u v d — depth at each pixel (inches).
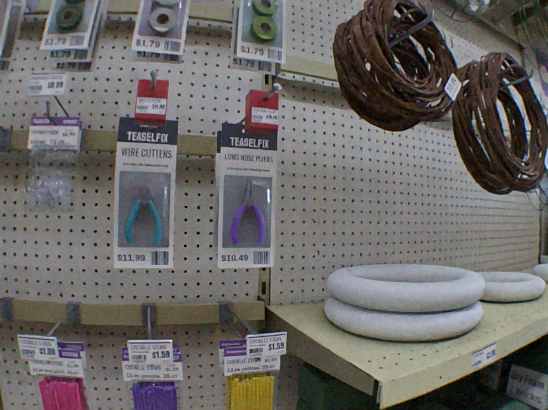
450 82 20.61
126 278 24.54
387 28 19.48
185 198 26.28
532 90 26.44
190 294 26.18
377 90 20.01
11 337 20.82
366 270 26.82
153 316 23.44
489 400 24.98
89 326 23.32
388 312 19.09
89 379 22.97
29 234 21.93
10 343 20.74
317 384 22.34
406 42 24.36
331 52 31.19
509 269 40.75
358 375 15.20
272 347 16.79
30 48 21.70
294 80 29.72
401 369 14.56
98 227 23.93
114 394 23.59
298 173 29.58
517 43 45.48
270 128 17.54
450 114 36.74
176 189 26.05
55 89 13.44
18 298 21.31
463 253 36.78
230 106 27.66
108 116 24.28
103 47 24.02
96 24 18.16
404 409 24.31
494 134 23.13
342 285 21.18
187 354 25.89
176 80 26.16
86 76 23.60
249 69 21.32
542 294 25.63
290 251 29.14
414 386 13.93
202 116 26.86
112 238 24.28
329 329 21.65
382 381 13.51
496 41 42.62
